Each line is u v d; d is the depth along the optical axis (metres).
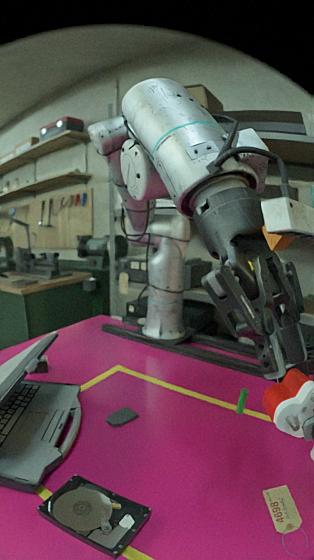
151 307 0.982
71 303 2.117
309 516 0.291
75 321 2.190
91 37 0.994
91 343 1.039
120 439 0.558
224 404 0.654
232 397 0.681
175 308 0.956
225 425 0.577
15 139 2.488
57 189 2.268
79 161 2.012
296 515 0.304
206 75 1.098
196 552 0.289
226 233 0.220
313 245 1.141
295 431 0.185
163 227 0.862
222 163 0.189
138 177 0.331
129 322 1.213
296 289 0.244
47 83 1.691
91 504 0.381
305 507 0.313
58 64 1.362
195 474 0.450
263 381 0.741
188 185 0.227
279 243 0.201
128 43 1.087
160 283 0.928
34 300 1.855
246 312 0.200
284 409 0.201
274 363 0.207
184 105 0.220
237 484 0.410
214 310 1.669
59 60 1.297
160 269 0.912
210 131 0.213
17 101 1.973
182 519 0.356
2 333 2.167
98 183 1.962
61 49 1.128
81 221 2.159
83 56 1.271
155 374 0.816
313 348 0.249
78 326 1.212
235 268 0.217
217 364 0.849
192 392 0.717
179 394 0.712
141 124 0.254
